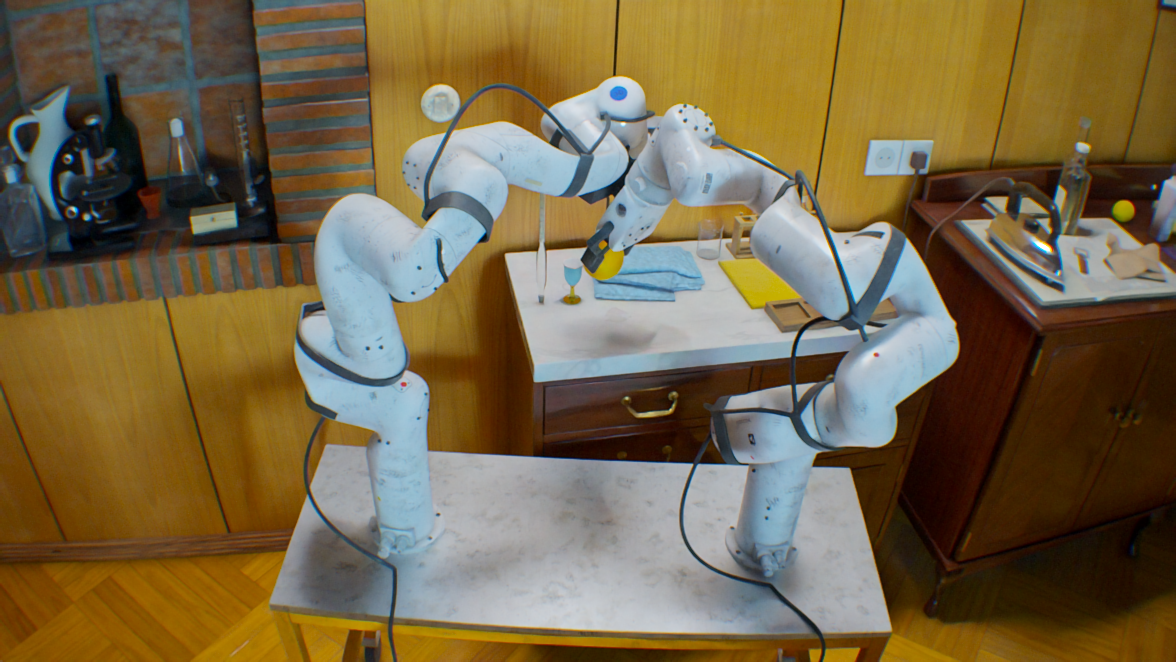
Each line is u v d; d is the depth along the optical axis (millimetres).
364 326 1125
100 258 1693
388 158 1730
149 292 1738
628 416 1685
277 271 1789
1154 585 2151
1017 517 1950
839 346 1686
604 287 1751
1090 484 1963
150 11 1783
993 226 1804
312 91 1599
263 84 1568
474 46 1643
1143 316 1647
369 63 1615
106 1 1743
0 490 1944
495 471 1582
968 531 1934
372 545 1418
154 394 1901
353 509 1483
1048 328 1590
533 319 1674
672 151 1180
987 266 1765
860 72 1837
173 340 1840
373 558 1358
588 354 1588
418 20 1591
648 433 1720
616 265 1404
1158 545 2281
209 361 1888
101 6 1742
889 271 997
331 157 1679
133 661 1863
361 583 1349
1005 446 1786
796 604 1349
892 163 1970
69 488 1989
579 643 1321
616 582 1381
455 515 1487
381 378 1206
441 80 1666
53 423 1878
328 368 1196
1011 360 1721
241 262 1753
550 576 1386
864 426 1002
